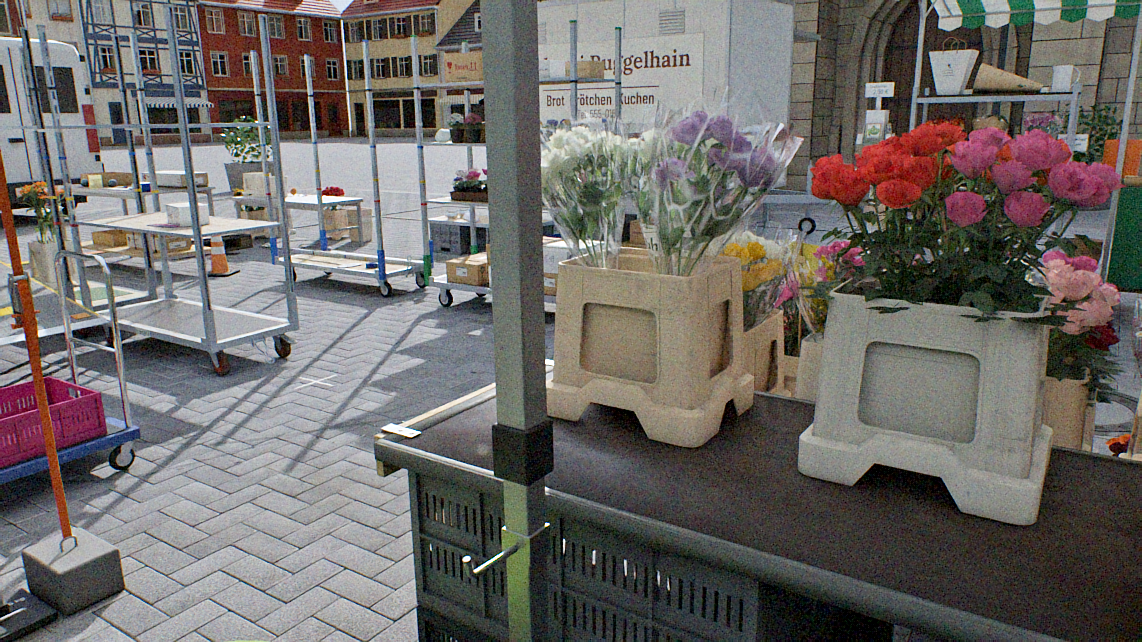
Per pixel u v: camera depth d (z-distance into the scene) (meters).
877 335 1.051
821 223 10.051
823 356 1.100
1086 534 0.963
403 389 4.132
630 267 1.463
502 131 0.863
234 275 7.252
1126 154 8.869
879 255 1.022
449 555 1.302
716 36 8.277
